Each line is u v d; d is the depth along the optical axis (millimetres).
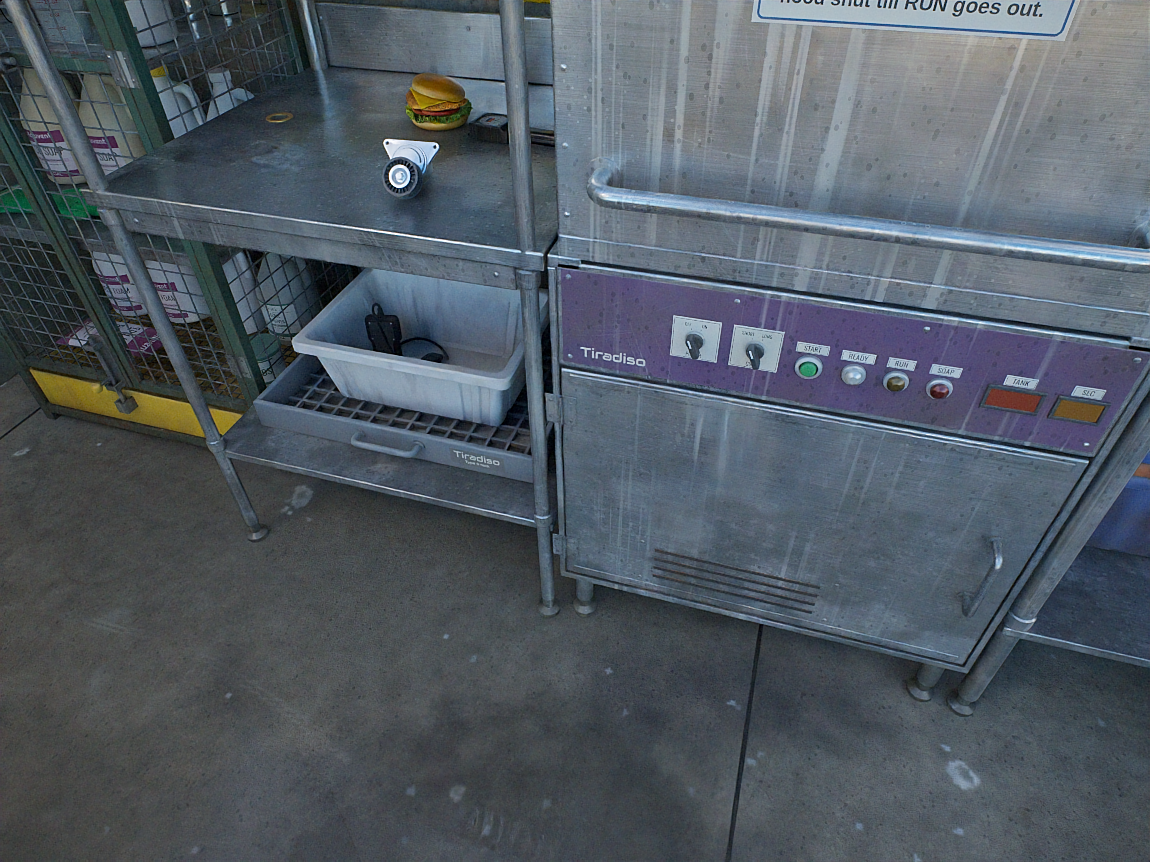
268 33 1785
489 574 1718
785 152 861
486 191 1197
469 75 1631
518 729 1440
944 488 1099
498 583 1699
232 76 1889
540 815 1322
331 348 1561
